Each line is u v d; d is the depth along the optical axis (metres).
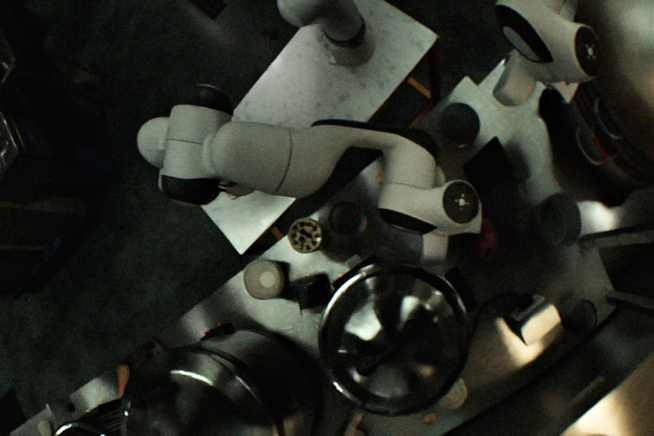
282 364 0.916
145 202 2.467
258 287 1.068
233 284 1.180
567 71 0.246
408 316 0.597
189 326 1.294
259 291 1.060
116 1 2.640
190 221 2.230
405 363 0.590
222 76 2.050
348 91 0.960
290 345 1.046
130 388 0.968
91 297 2.829
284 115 1.107
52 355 3.178
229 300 1.189
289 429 0.786
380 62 0.882
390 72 0.866
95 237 2.796
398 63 0.846
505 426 0.535
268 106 1.143
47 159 2.806
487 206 0.673
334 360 0.723
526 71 0.372
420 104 1.336
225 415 0.765
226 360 0.825
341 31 0.794
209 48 2.099
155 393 0.842
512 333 0.623
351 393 0.702
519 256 0.616
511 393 0.609
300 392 0.885
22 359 3.516
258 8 1.857
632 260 0.427
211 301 1.235
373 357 0.633
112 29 2.671
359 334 0.662
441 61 1.236
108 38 2.701
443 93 1.254
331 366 0.736
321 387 0.975
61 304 3.081
